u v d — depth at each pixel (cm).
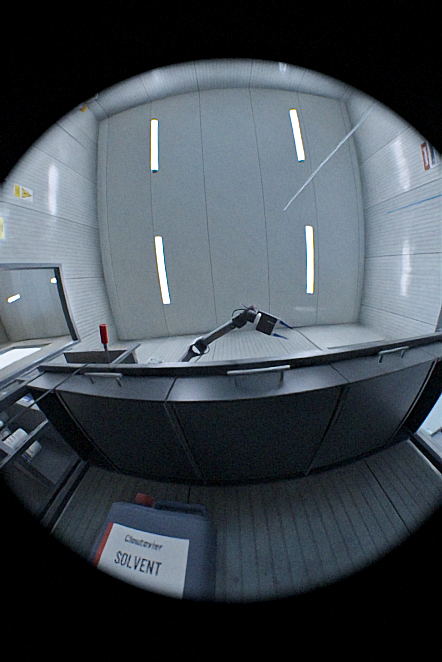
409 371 35.7
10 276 310.2
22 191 72.6
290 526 38.5
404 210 130.9
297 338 234.1
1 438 38.9
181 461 48.0
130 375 47.1
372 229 201.4
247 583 20.8
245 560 28.4
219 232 232.4
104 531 16.4
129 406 37.9
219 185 203.7
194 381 42.9
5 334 388.7
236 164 189.7
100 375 39.6
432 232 103.3
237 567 26.2
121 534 16.7
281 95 128.4
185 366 45.8
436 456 35.9
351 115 126.3
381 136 105.8
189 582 10.7
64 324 384.5
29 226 95.1
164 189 202.4
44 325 384.1
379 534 24.6
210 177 198.1
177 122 152.9
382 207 165.4
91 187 175.2
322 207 212.5
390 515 28.9
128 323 283.6
